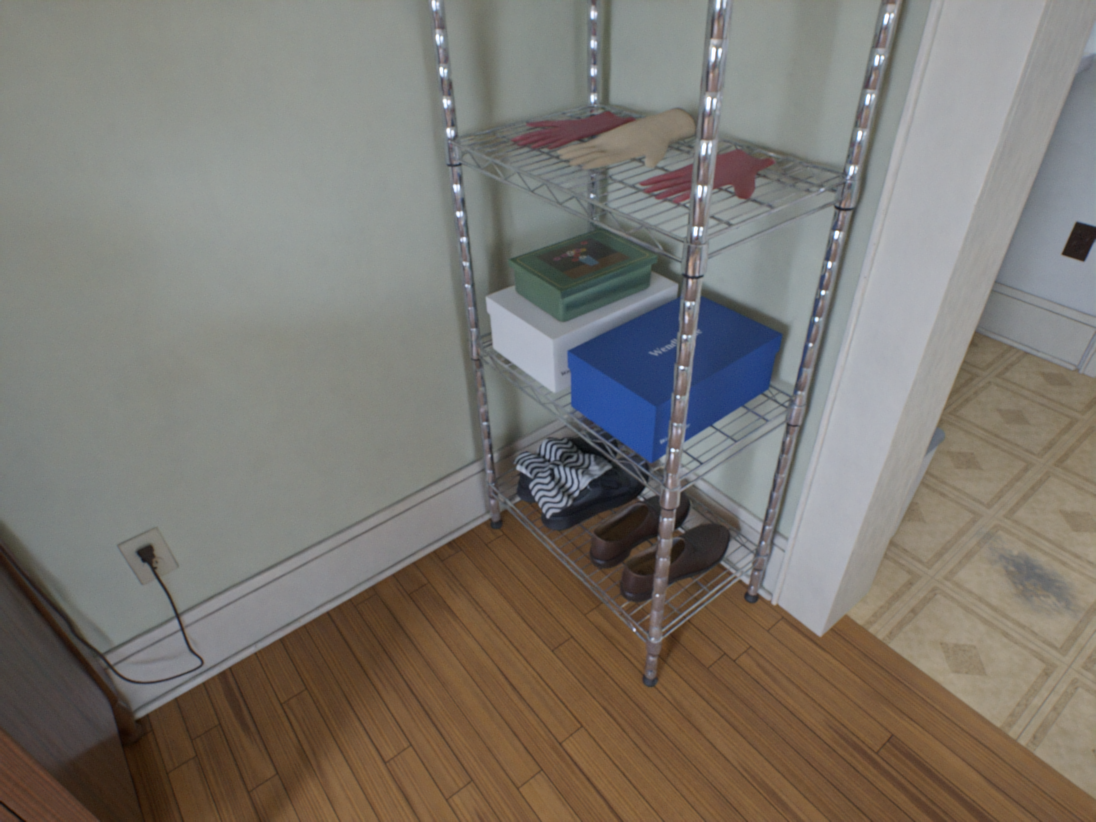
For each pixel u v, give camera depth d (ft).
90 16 2.809
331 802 4.120
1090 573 5.267
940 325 3.380
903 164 3.116
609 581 5.363
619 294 4.241
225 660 4.831
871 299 3.521
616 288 4.199
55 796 2.609
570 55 4.350
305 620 5.106
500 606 5.209
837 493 4.237
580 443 5.505
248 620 4.819
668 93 4.110
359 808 4.089
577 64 4.415
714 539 4.821
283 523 4.685
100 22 2.839
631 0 4.045
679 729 4.416
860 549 4.443
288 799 4.140
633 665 4.787
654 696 4.600
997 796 4.023
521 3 3.976
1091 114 6.425
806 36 3.298
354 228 3.995
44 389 3.366
